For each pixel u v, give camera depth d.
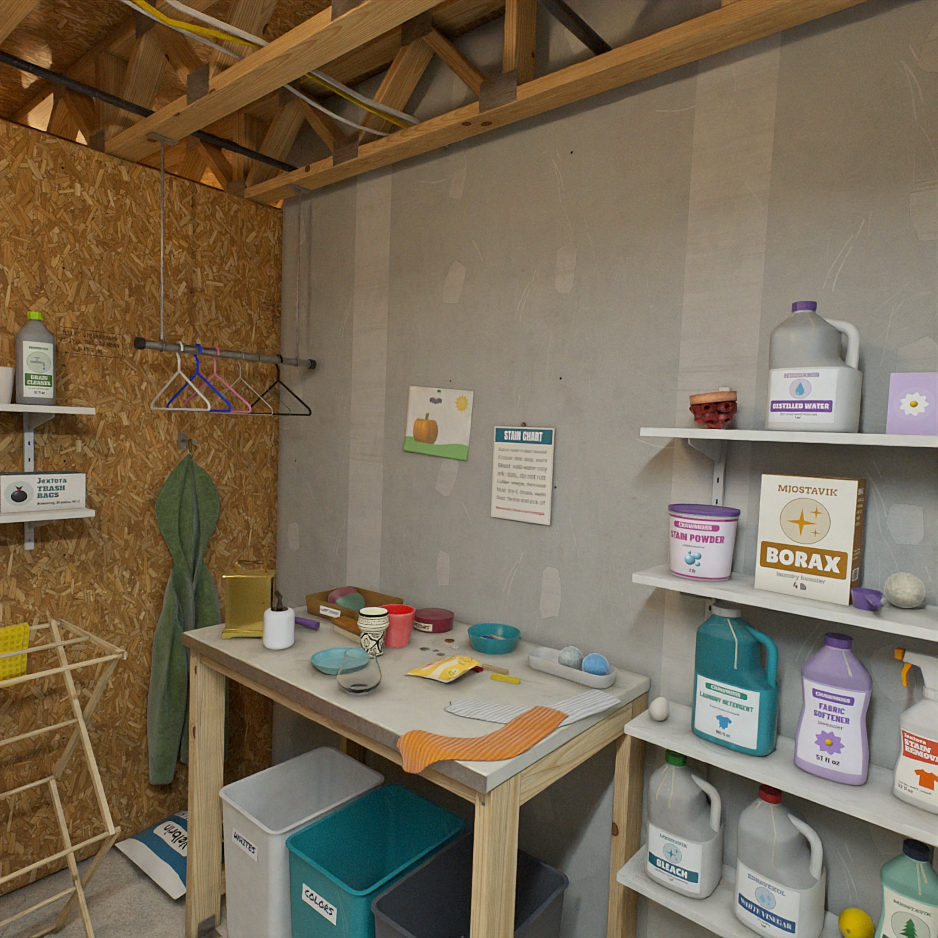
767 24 1.342
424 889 1.608
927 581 1.284
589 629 1.768
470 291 2.007
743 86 1.481
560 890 1.540
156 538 2.333
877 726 1.344
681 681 1.606
